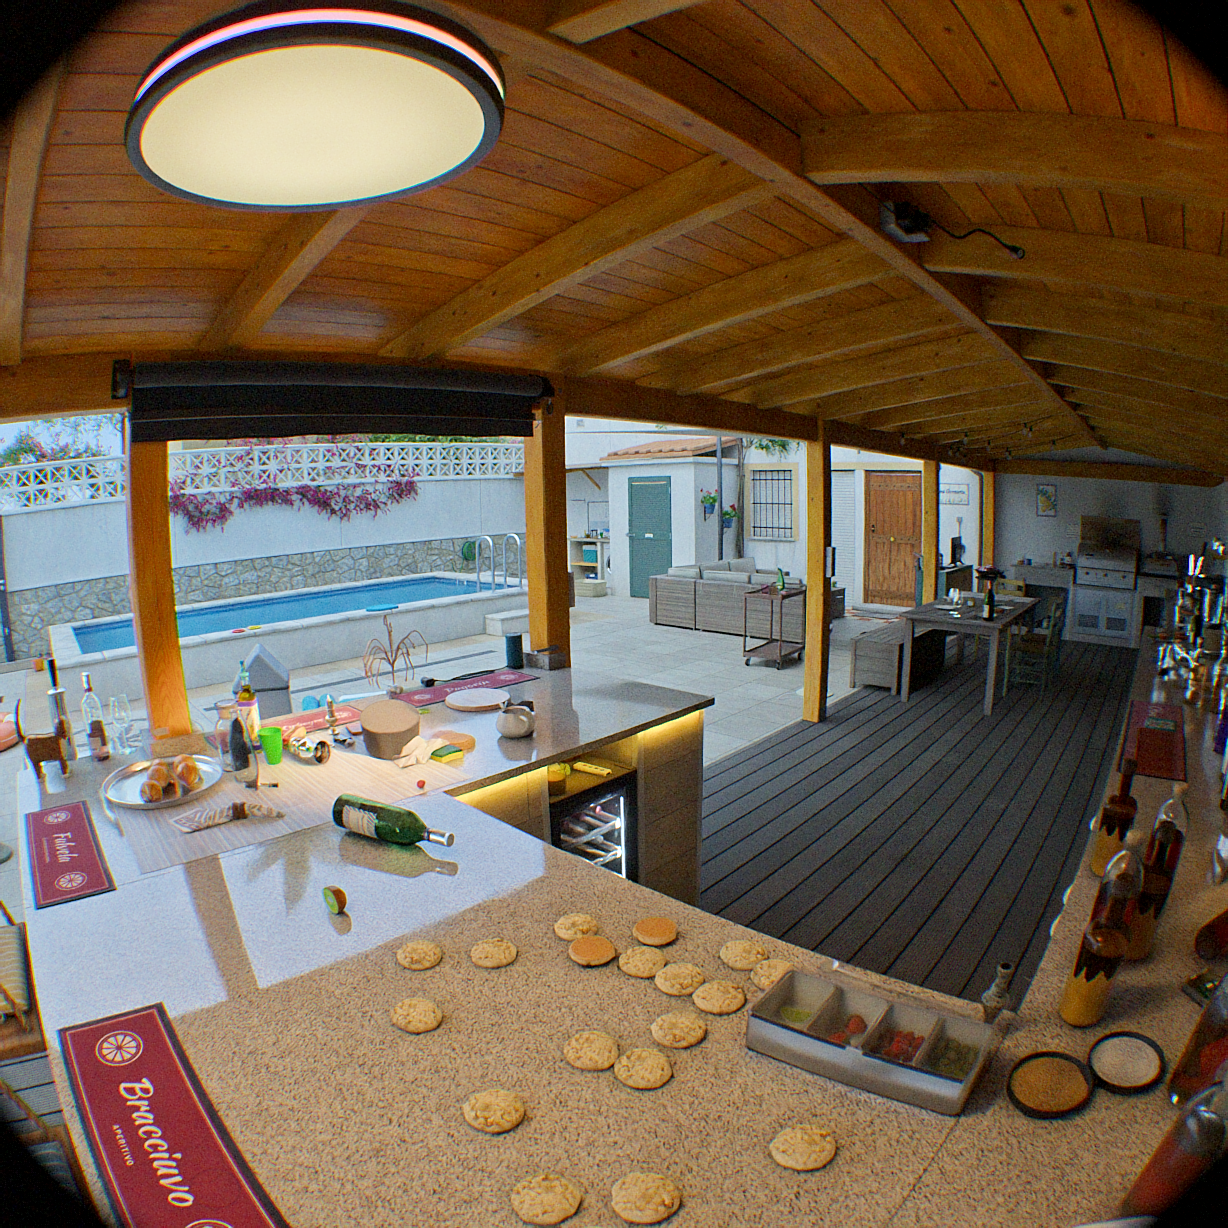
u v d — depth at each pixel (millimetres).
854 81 1136
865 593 10638
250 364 2005
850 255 2189
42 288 1358
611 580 12460
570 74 987
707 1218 584
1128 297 2114
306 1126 685
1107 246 1579
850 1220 552
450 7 739
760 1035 873
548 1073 849
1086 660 6832
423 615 8467
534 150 1490
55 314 1536
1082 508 8104
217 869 1346
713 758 4672
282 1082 761
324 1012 937
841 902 2842
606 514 13981
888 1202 568
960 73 976
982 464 8282
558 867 1467
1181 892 1069
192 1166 552
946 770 4217
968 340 3384
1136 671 2803
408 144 737
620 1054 892
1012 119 1066
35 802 1519
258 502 10198
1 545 7062
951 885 2865
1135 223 1389
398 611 8170
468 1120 735
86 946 960
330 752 2064
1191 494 6967
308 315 2242
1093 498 7971
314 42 468
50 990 801
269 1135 652
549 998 1025
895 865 3112
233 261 1681
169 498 9221
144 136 544
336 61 515
